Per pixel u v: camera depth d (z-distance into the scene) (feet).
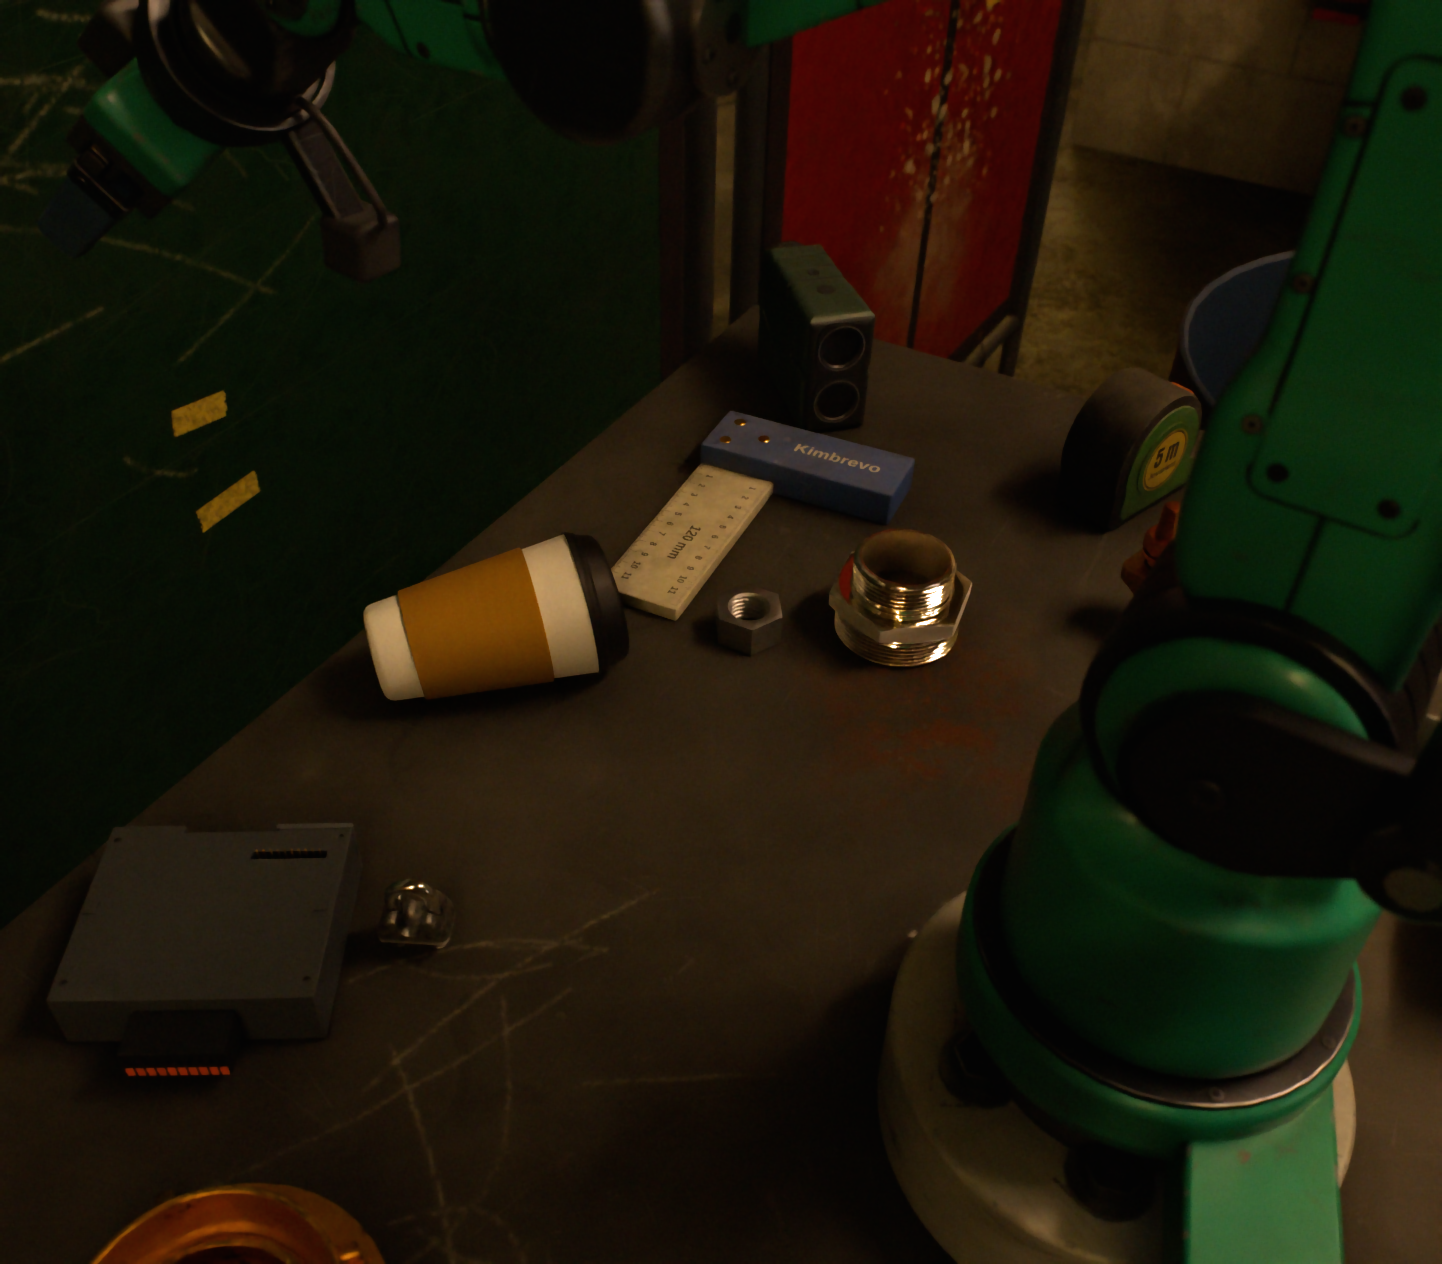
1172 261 9.128
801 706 1.971
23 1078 1.490
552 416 3.412
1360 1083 1.522
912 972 1.439
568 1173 1.422
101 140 1.348
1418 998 1.610
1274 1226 1.093
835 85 4.225
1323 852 0.921
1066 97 6.176
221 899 1.576
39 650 2.243
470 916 1.672
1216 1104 1.131
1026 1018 1.190
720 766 1.875
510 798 1.822
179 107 1.296
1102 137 10.569
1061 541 2.296
